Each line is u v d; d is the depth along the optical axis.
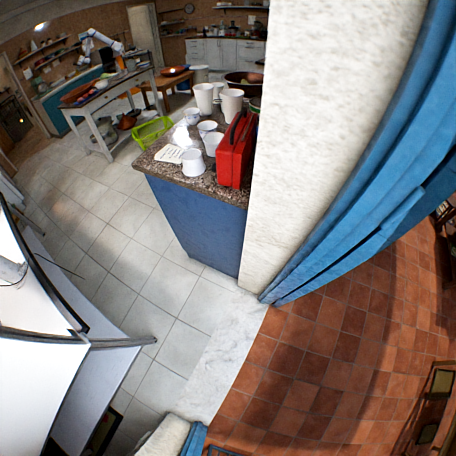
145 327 1.073
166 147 0.620
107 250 1.354
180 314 1.130
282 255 0.582
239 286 1.217
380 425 0.601
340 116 0.196
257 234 0.545
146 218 1.511
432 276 1.169
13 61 1.022
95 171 1.855
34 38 1.084
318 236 0.373
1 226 0.642
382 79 0.131
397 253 1.318
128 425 0.689
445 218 1.309
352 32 0.107
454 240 1.203
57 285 0.957
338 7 0.091
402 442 0.436
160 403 0.810
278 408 0.804
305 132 0.241
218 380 0.914
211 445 0.654
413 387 0.700
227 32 2.870
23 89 1.499
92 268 1.268
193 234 0.915
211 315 1.132
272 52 0.167
